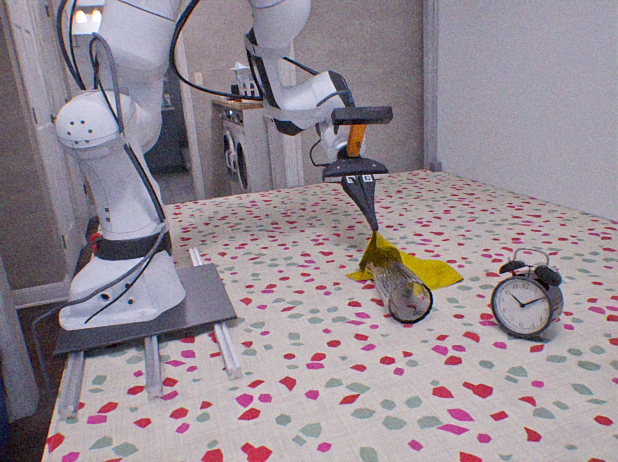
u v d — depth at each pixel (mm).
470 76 1825
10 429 1918
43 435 1901
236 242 1386
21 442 1872
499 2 1625
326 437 630
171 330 873
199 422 673
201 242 1407
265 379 757
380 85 2141
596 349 776
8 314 1913
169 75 7218
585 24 1335
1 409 1833
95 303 910
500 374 731
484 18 1704
